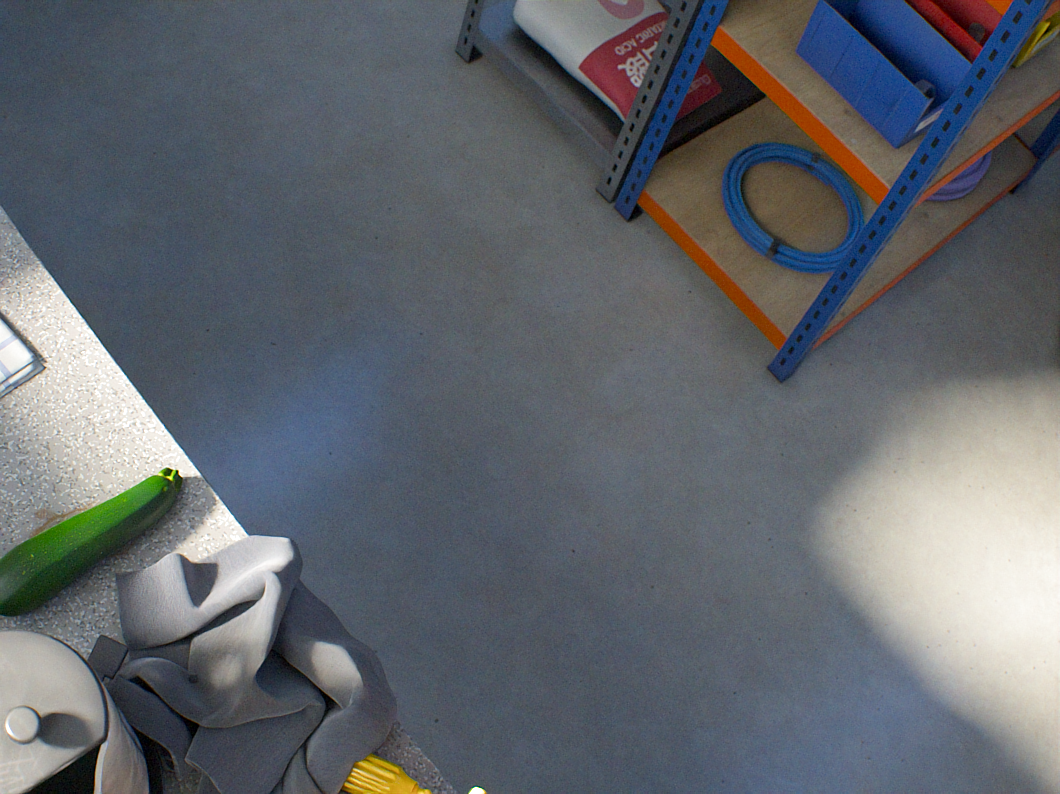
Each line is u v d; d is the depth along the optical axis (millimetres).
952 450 2400
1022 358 2541
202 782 1017
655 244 2506
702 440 2317
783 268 2399
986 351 2531
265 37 2602
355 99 2558
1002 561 2304
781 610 2185
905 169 1896
